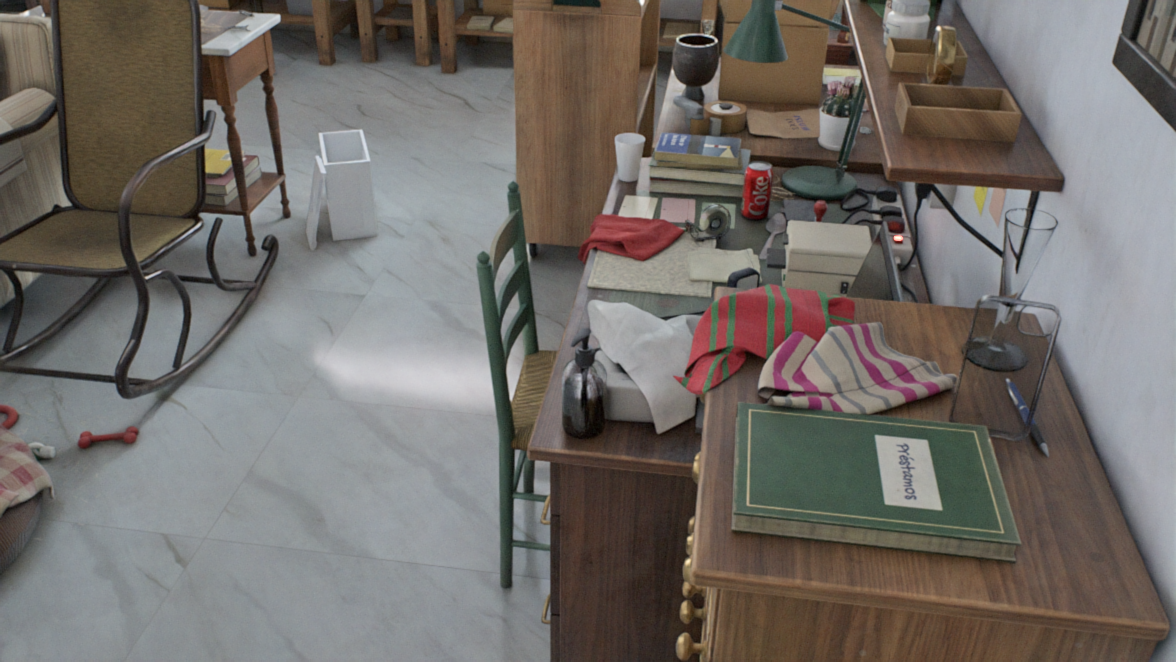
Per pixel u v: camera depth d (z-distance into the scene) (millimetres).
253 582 2403
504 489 2243
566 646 1863
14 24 3306
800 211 2323
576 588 1786
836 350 1209
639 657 1850
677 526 1682
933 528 968
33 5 3830
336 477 2725
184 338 3037
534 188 3554
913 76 1673
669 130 2731
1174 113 965
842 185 2445
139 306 2803
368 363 3184
